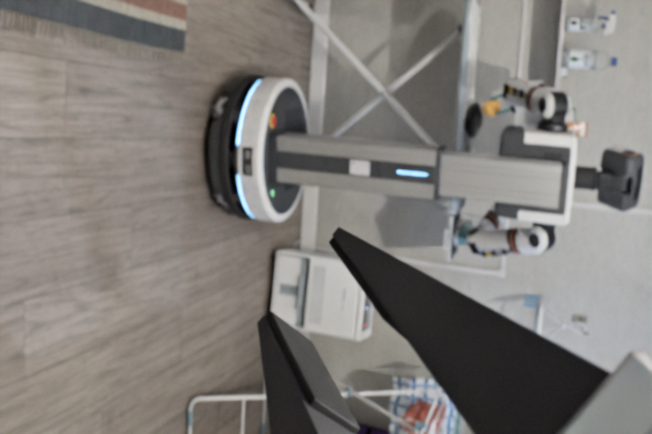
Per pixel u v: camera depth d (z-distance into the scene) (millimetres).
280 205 2635
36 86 1660
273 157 2481
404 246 3446
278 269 3228
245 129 2426
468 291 3347
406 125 3396
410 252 3438
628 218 3056
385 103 3425
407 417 2824
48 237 1754
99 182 1941
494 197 2239
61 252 1809
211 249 2654
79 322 1909
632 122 3020
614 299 3104
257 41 2877
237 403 3028
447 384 122
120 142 2020
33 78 1647
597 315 3136
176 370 2472
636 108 3009
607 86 3046
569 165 2226
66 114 1777
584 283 3147
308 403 147
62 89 1753
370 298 151
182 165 2382
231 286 2859
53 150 1742
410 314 137
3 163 1579
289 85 2605
